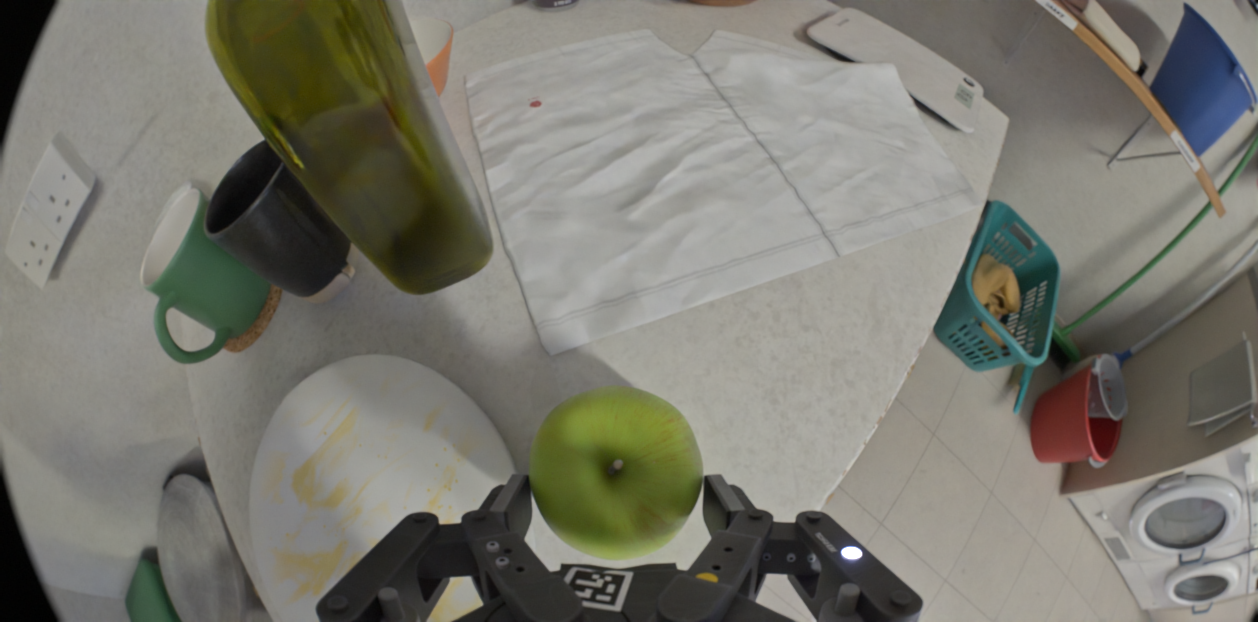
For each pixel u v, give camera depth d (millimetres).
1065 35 532
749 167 285
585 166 279
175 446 320
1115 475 615
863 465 899
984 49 774
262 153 163
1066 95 644
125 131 119
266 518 148
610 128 298
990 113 373
